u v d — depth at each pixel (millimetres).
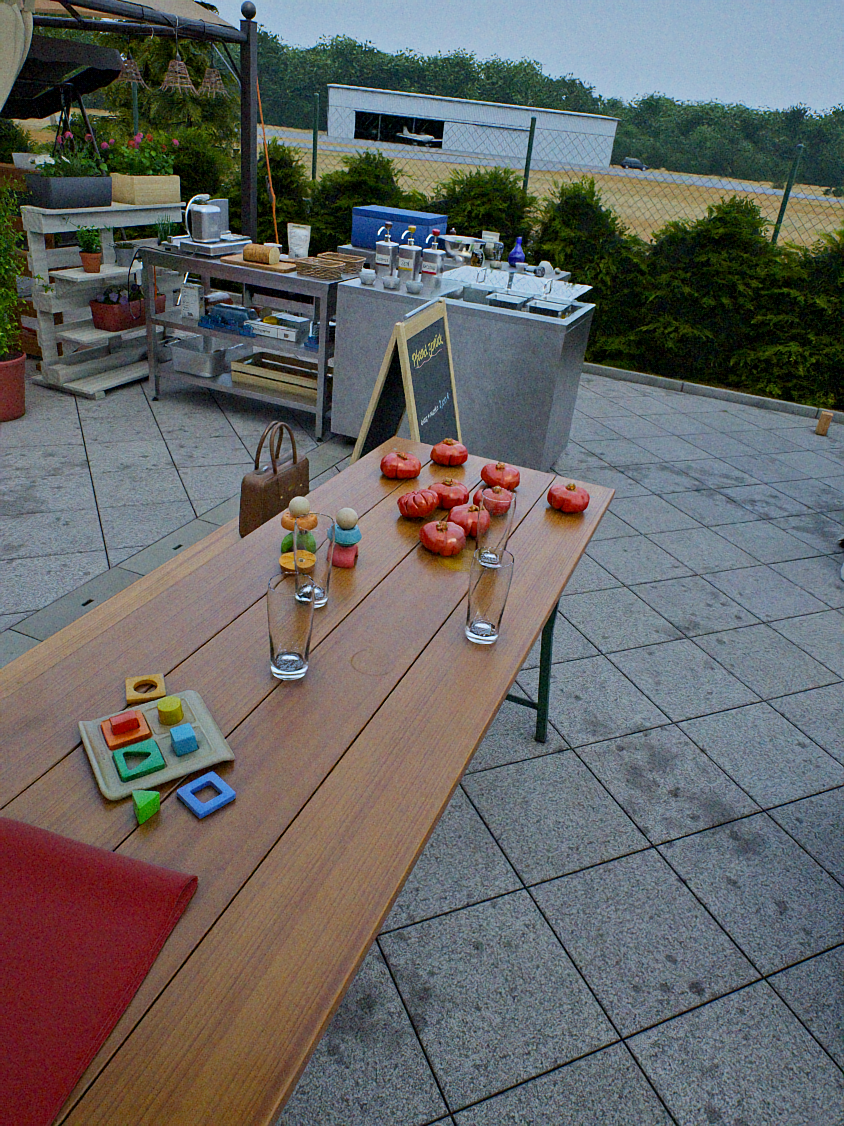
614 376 6436
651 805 2274
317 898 994
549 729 2522
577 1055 1632
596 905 1957
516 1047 1632
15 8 4181
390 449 2385
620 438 5129
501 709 2587
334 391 4341
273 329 4456
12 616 2766
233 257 4384
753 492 4525
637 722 2598
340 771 1191
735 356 6403
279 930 950
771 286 6190
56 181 4331
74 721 1228
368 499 2055
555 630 3039
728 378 6551
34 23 6458
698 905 1987
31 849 991
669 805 2281
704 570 3605
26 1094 762
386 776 1192
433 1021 1662
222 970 898
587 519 2082
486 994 1726
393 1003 1687
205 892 986
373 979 1729
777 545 3922
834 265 5912
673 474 4648
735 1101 1581
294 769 1185
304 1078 1538
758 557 3780
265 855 1046
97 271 4589
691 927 1929
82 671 1335
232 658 1408
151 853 1028
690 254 6236
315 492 2060
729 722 2647
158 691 1294
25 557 3122
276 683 1359
